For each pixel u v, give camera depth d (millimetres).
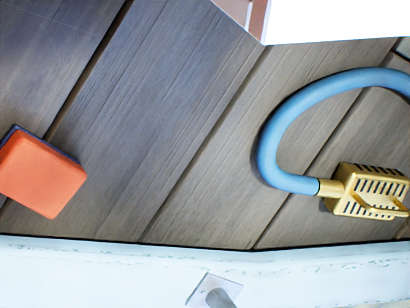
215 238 1254
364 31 488
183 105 1132
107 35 1059
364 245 1319
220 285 1218
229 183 1215
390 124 1257
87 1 1024
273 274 1247
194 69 1112
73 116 1088
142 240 1216
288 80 1166
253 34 478
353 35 487
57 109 1077
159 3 1054
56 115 1094
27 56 1032
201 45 1099
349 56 1180
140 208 1186
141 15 1054
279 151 1217
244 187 1227
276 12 465
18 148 1044
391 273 1324
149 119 1125
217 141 1176
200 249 1223
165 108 1125
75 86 1080
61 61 1049
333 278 1290
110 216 1177
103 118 1103
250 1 478
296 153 1229
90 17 1035
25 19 1010
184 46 1092
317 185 1224
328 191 1233
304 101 1161
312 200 1278
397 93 1235
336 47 1166
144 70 1090
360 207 1263
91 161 1127
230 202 1232
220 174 1203
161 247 1198
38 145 1055
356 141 1252
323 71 1178
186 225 1225
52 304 1150
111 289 1169
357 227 1332
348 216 1269
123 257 1155
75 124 1094
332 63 1176
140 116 1119
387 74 1185
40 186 1077
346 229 1326
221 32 1100
